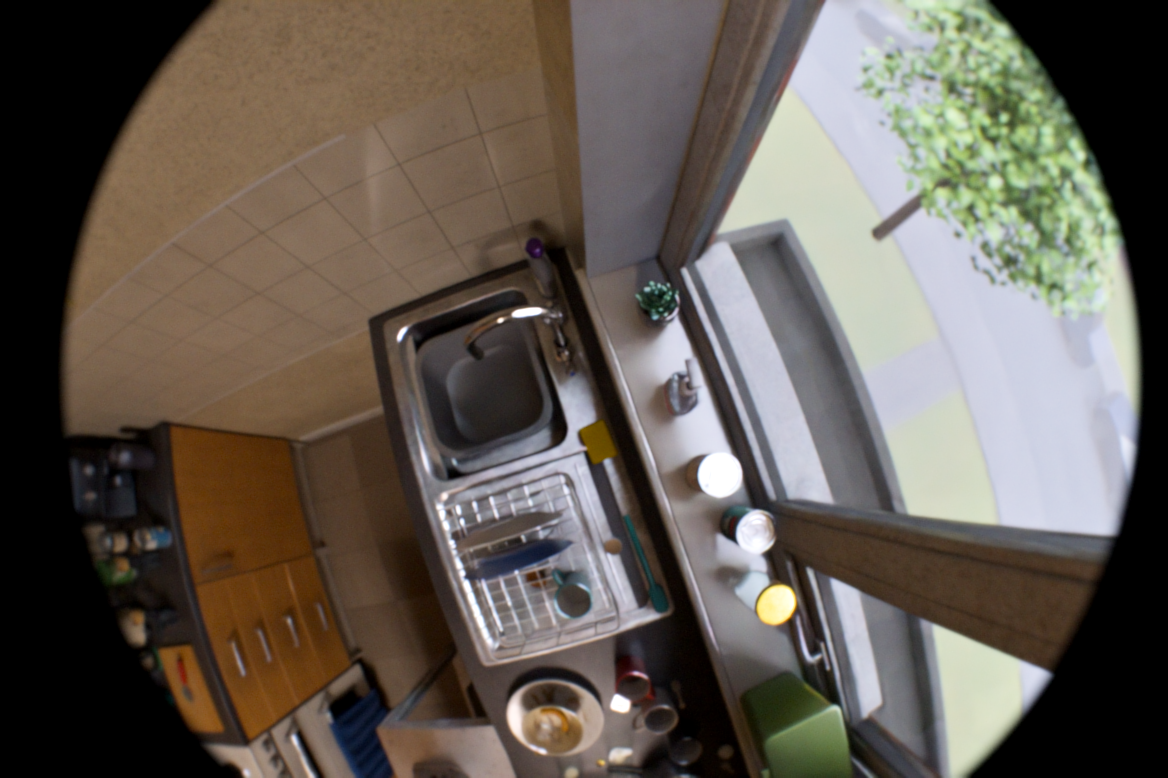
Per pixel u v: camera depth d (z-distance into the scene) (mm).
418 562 1715
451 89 480
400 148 547
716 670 670
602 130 436
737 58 322
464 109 526
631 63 346
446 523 897
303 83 362
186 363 768
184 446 1025
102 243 355
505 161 674
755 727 533
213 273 573
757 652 674
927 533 292
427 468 924
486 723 879
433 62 425
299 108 392
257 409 1237
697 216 594
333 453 1822
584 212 600
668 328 815
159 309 558
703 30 318
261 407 1237
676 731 732
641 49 330
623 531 893
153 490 892
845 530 438
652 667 820
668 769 704
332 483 1790
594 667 822
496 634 823
